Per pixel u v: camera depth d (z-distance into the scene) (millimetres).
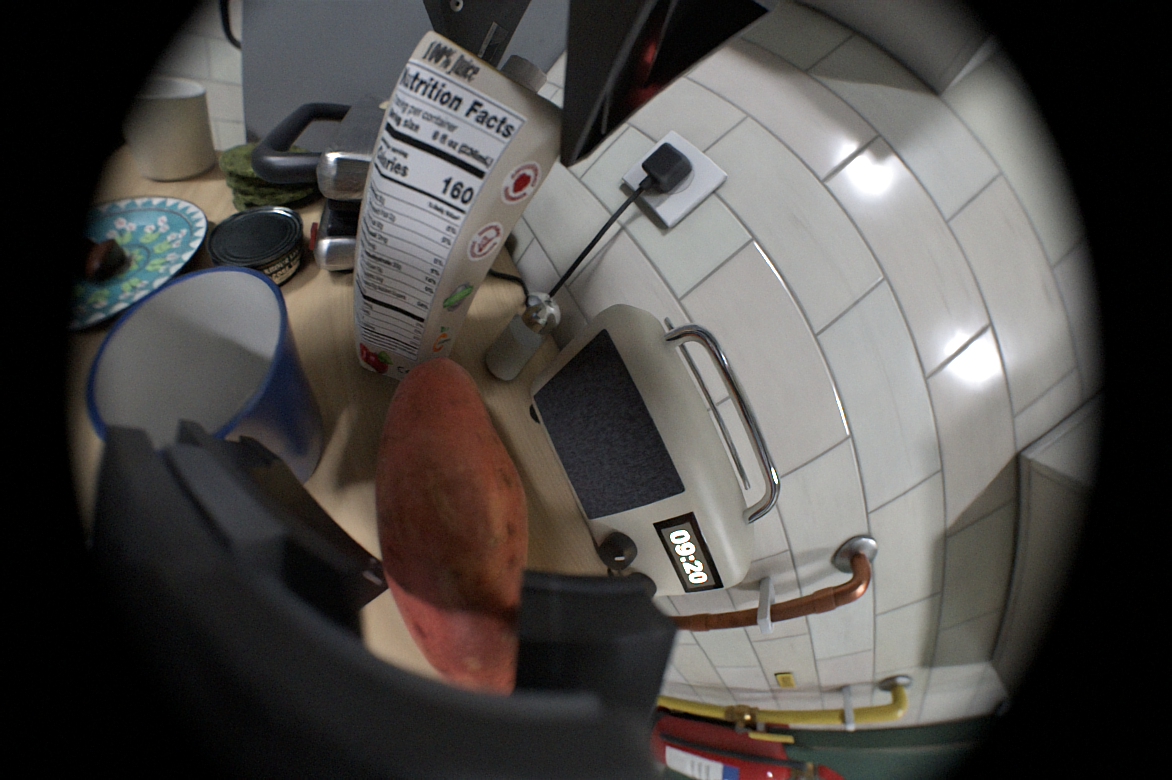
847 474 131
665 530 139
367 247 68
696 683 264
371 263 74
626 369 148
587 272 274
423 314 105
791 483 172
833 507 140
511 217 87
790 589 166
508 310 278
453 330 130
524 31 144
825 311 135
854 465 126
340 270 133
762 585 179
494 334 246
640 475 147
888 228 73
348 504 89
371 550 86
